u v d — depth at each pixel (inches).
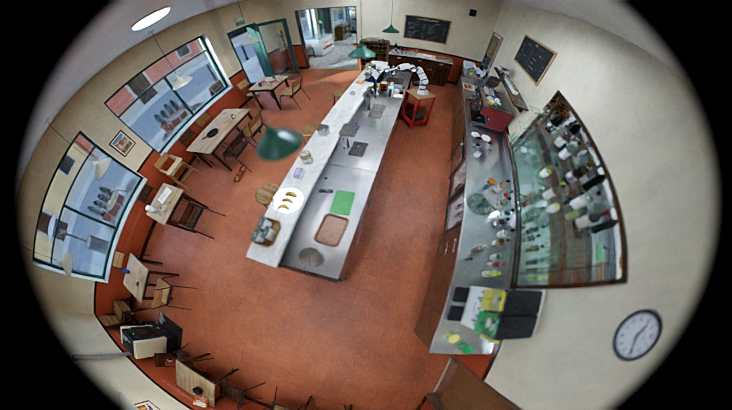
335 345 81.19
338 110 96.87
